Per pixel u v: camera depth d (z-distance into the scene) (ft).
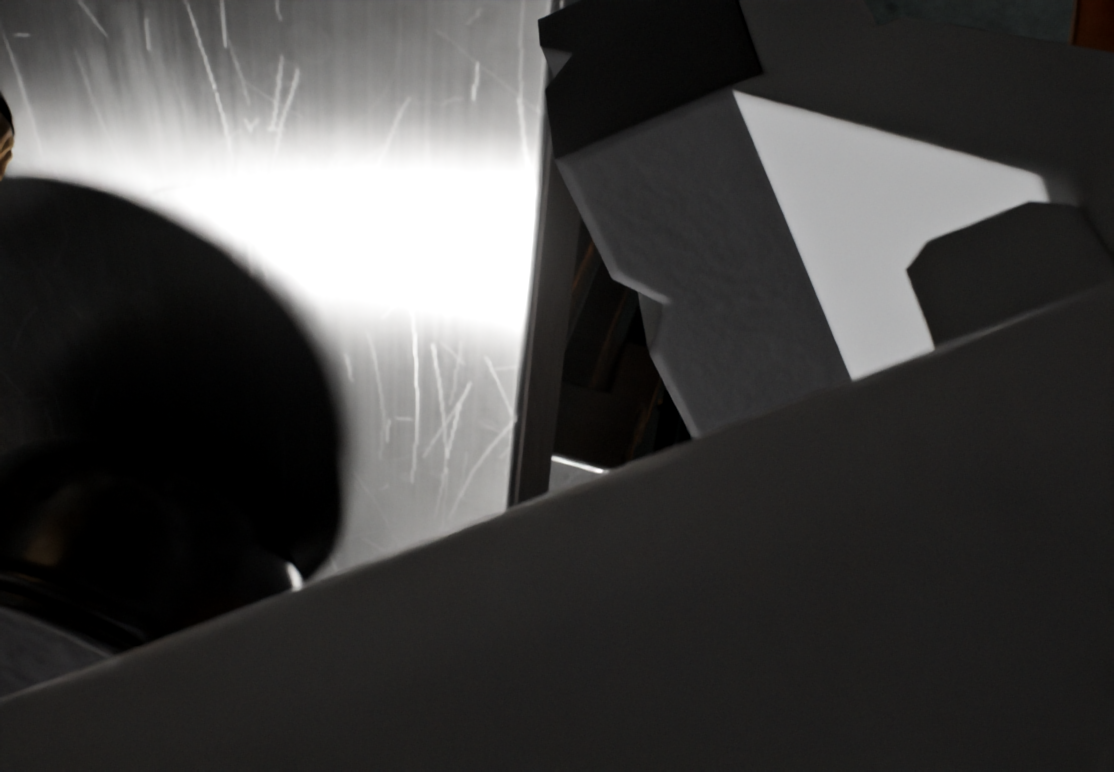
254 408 1.279
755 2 0.242
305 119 1.051
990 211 0.192
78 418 1.358
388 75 1.006
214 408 1.294
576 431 2.200
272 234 1.135
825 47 0.224
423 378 1.197
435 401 1.211
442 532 1.324
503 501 1.273
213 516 1.258
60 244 1.207
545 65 0.968
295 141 1.067
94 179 1.147
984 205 0.192
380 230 1.102
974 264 0.170
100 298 1.238
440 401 1.210
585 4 0.267
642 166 0.235
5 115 1.126
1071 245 0.166
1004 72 0.198
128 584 1.187
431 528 1.324
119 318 1.249
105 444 1.280
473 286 1.115
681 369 0.256
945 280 0.170
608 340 2.430
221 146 1.089
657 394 2.523
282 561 1.303
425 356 1.179
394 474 1.288
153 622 1.179
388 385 1.214
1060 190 0.177
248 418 1.291
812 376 0.258
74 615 1.154
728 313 0.250
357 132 1.046
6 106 1.120
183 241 1.166
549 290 1.159
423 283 1.127
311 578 1.427
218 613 1.221
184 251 1.173
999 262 0.169
